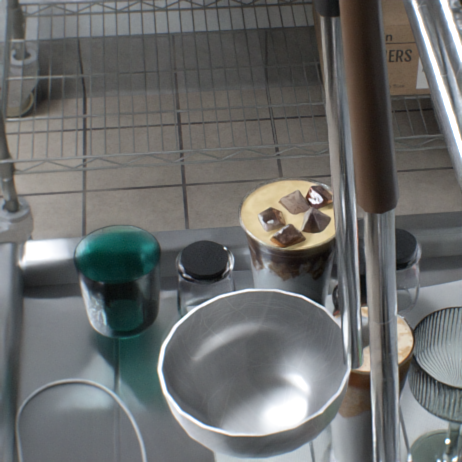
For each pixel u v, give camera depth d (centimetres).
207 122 296.2
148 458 117.5
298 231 116.7
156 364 125.5
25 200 251.6
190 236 134.2
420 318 130.2
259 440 55.1
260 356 61.9
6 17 274.5
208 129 294.3
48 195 277.2
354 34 33.9
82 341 127.5
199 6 291.4
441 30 26.1
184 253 125.1
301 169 284.7
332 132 49.2
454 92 25.9
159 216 272.9
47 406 121.6
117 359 125.7
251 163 285.9
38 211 273.5
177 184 280.5
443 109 26.8
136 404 121.9
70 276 132.9
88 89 301.6
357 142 36.5
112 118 296.5
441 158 288.2
